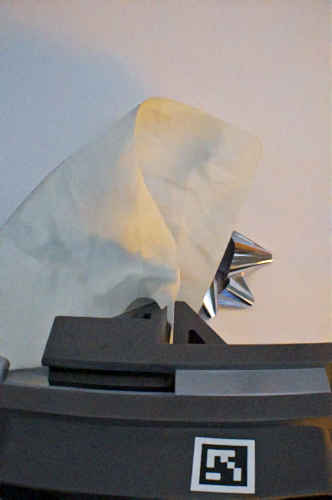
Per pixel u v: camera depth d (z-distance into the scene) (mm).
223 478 81
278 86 214
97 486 80
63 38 224
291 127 213
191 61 218
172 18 220
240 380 102
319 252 209
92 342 111
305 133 212
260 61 215
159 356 107
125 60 221
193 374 105
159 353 107
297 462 83
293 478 80
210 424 91
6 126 224
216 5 218
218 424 91
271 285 210
